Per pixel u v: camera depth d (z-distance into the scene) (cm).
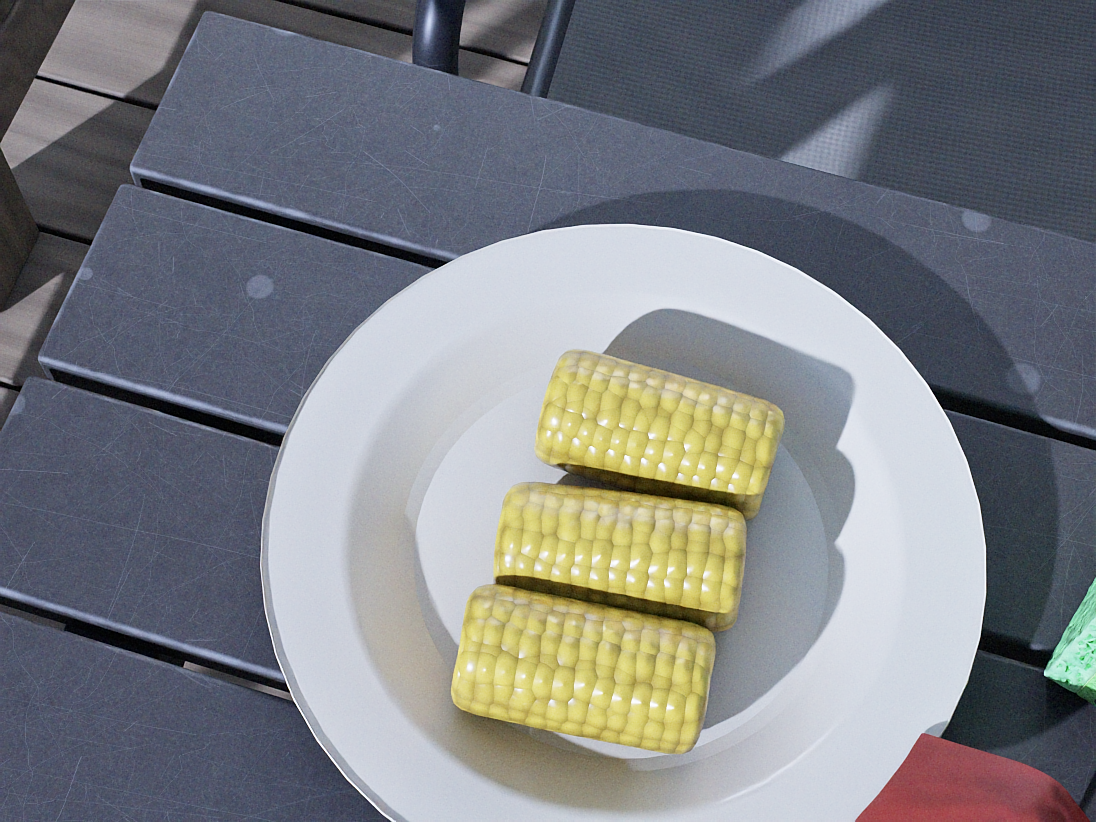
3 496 70.0
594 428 66.4
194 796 65.0
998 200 112.1
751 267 72.2
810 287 71.8
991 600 68.7
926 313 74.0
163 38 167.8
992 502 70.4
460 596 68.0
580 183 76.5
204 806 64.8
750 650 67.2
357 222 75.5
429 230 75.4
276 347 72.9
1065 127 115.2
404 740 63.7
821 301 71.5
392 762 63.3
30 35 151.4
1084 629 61.1
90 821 64.5
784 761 63.9
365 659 65.1
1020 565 69.3
